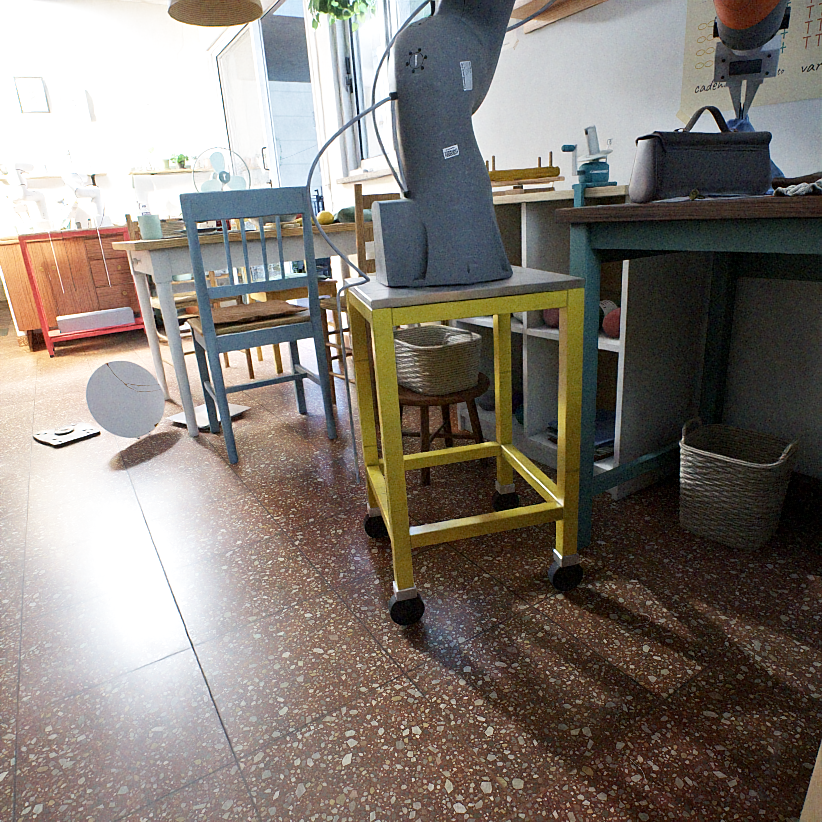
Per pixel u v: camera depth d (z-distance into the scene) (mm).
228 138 4775
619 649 1024
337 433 2168
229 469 1918
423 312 936
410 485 1711
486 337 2060
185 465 1977
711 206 855
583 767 811
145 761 868
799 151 1248
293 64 6226
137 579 1340
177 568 1374
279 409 2497
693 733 847
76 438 2281
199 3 2306
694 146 984
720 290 1407
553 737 862
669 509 1470
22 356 4137
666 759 811
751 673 945
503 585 1226
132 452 2130
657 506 1489
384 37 2539
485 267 1013
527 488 1639
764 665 959
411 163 986
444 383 1578
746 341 1456
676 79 1445
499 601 1177
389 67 947
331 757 857
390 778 817
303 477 1817
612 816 739
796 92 1223
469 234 1001
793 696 893
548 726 882
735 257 1375
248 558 1396
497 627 1104
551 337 1602
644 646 1026
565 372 1031
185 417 2231
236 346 1893
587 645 1040
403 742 874
